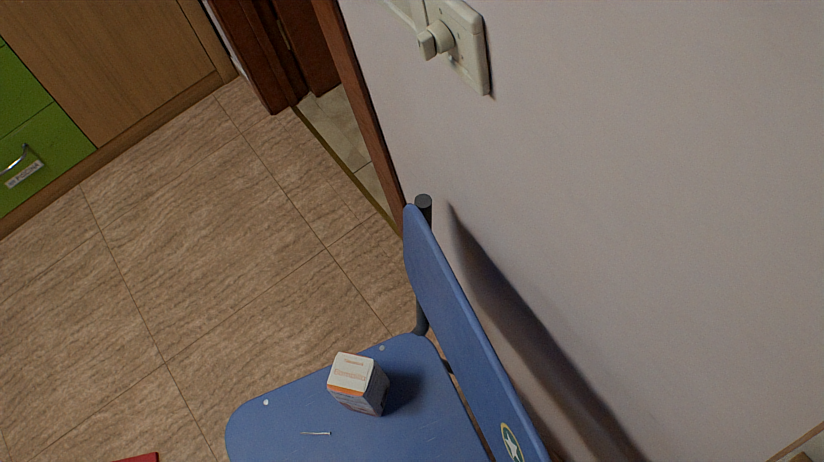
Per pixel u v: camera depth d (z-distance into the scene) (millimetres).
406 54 650
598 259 549
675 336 506
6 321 1809
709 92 307
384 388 1042
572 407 960
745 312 394
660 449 712
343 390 960
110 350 1708
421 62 627
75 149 1922
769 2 242
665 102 342
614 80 371
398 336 1115
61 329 1765
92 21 1692
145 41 1833
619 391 716
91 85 1818
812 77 245
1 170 1804
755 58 267
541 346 899
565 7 368
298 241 1780
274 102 1976
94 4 1664
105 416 1617
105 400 1639
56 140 1861
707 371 491
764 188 312
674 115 342
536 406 1207
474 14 460
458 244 955
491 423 780
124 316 1753
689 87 318
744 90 285
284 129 1980
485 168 656
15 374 1718
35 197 1944
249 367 1624
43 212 1987
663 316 504
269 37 1805
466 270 1015
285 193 1866
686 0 282
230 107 2063
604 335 649
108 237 1894
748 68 274
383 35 674
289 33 1784
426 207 818
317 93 1999
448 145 713
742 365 436
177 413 1593
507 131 552
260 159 1940
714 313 430
